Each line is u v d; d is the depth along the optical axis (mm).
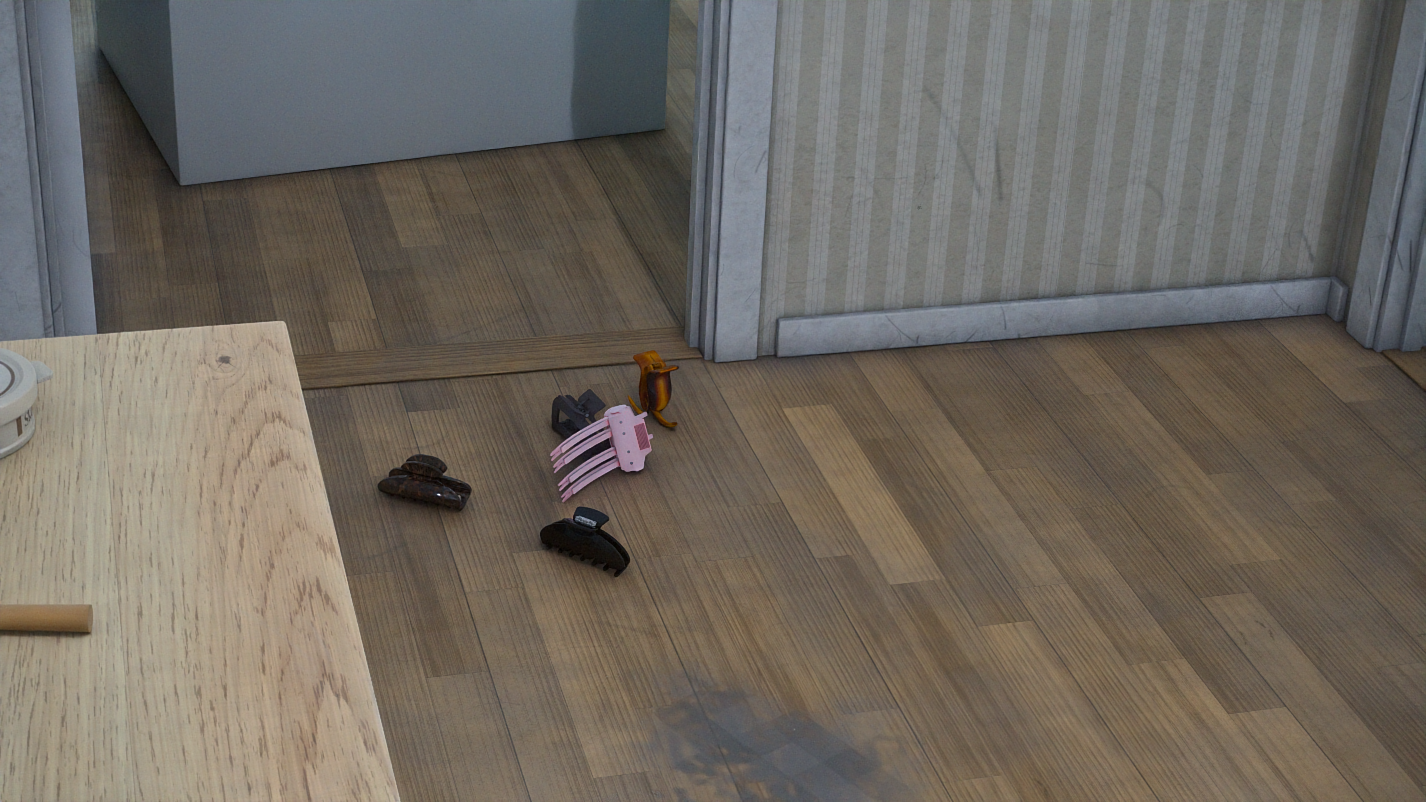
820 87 2859
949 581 2547
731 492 2697
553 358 2969
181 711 987
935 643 2438
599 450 2748
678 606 2480
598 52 3589
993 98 2926
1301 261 3159
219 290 3113
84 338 1290
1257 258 3138
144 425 1205
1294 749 2298
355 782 950
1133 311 3111
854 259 2981
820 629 2452
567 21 3545
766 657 2402
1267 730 2324
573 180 3499
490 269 3207
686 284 3191
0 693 993
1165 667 2416
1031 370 3006
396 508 2633
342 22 3402
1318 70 3028
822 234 2953
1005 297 3065
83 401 1225
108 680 1005
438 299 3117
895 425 2858
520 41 3528
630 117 3661
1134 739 2302
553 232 3327
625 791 2194
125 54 3680
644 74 3637
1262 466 2806
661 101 3670
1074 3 2894
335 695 1003
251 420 1215
